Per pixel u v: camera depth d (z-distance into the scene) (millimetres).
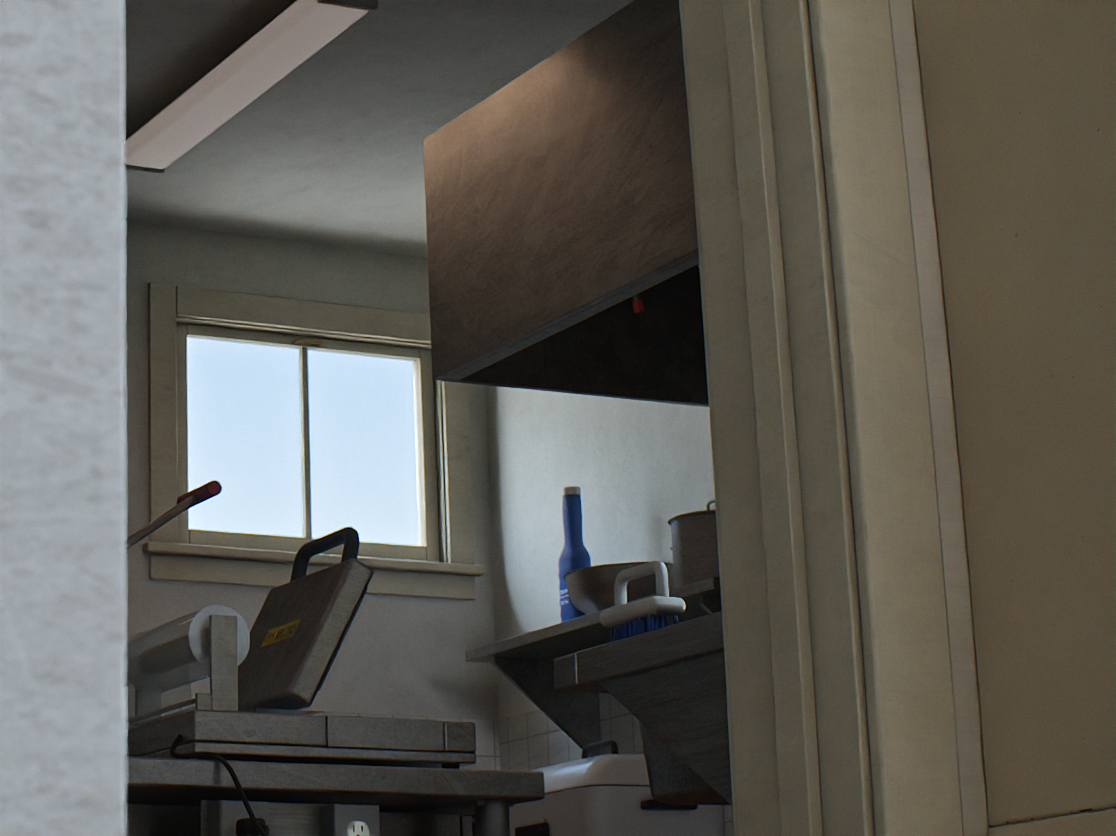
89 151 570
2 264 555
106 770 528
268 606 3984
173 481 7581
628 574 2289
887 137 1973
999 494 1877
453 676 7740
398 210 7718
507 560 7827
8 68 569
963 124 1969
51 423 548
